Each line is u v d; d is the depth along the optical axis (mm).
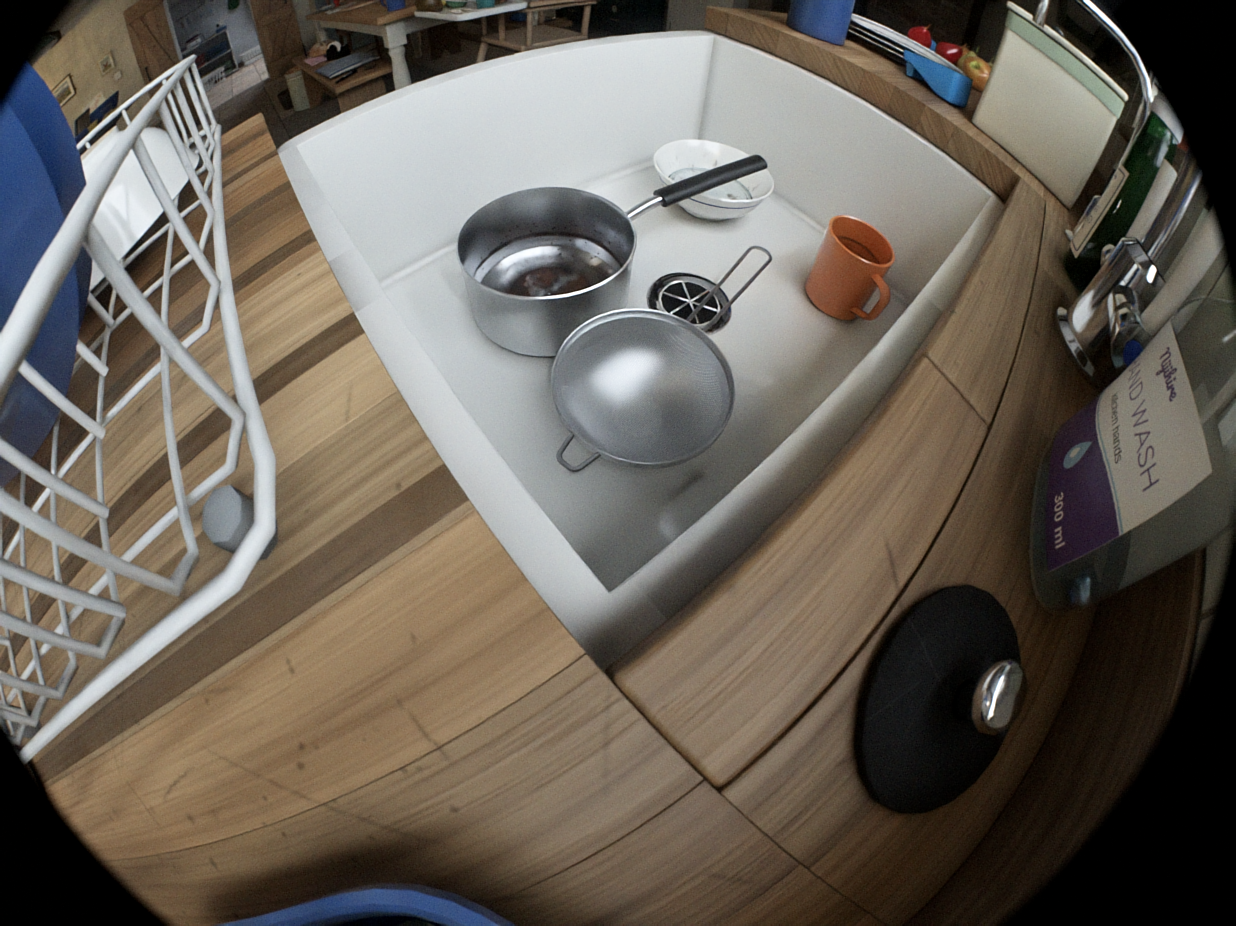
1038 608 86
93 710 58
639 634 132
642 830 70
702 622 95
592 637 131
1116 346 90
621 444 378
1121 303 90
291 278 148
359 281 204
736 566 110
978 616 83
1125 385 65
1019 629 84
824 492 110
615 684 90
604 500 365
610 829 70
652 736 82
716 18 452
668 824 71
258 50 4341
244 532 87
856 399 174
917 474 112
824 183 497
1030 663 77
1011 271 170
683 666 90
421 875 60
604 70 434
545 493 367
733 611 96
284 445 115
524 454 383
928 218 398
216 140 191
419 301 466
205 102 179
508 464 378
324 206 240
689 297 468
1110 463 64
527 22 1162
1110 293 104
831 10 356
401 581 98
